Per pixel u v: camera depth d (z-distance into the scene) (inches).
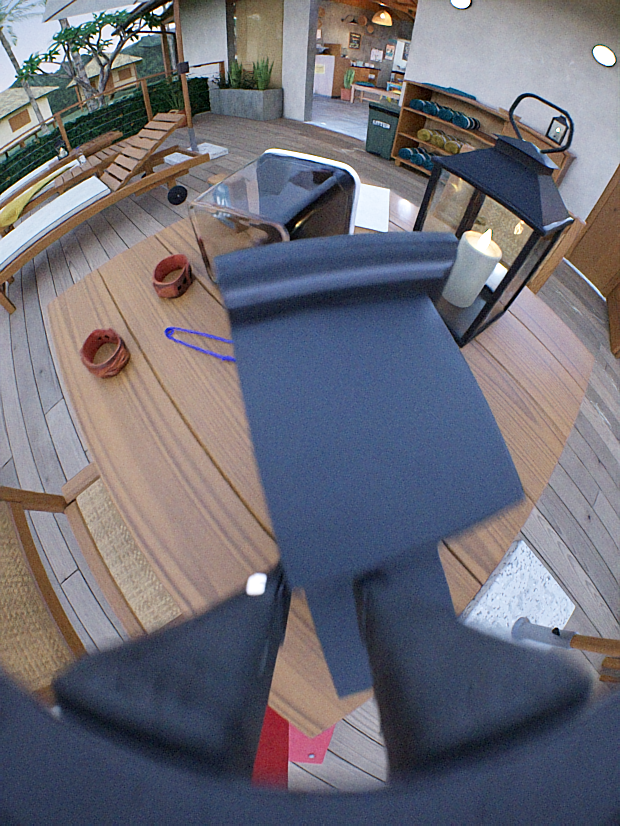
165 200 71.77
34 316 52.30
